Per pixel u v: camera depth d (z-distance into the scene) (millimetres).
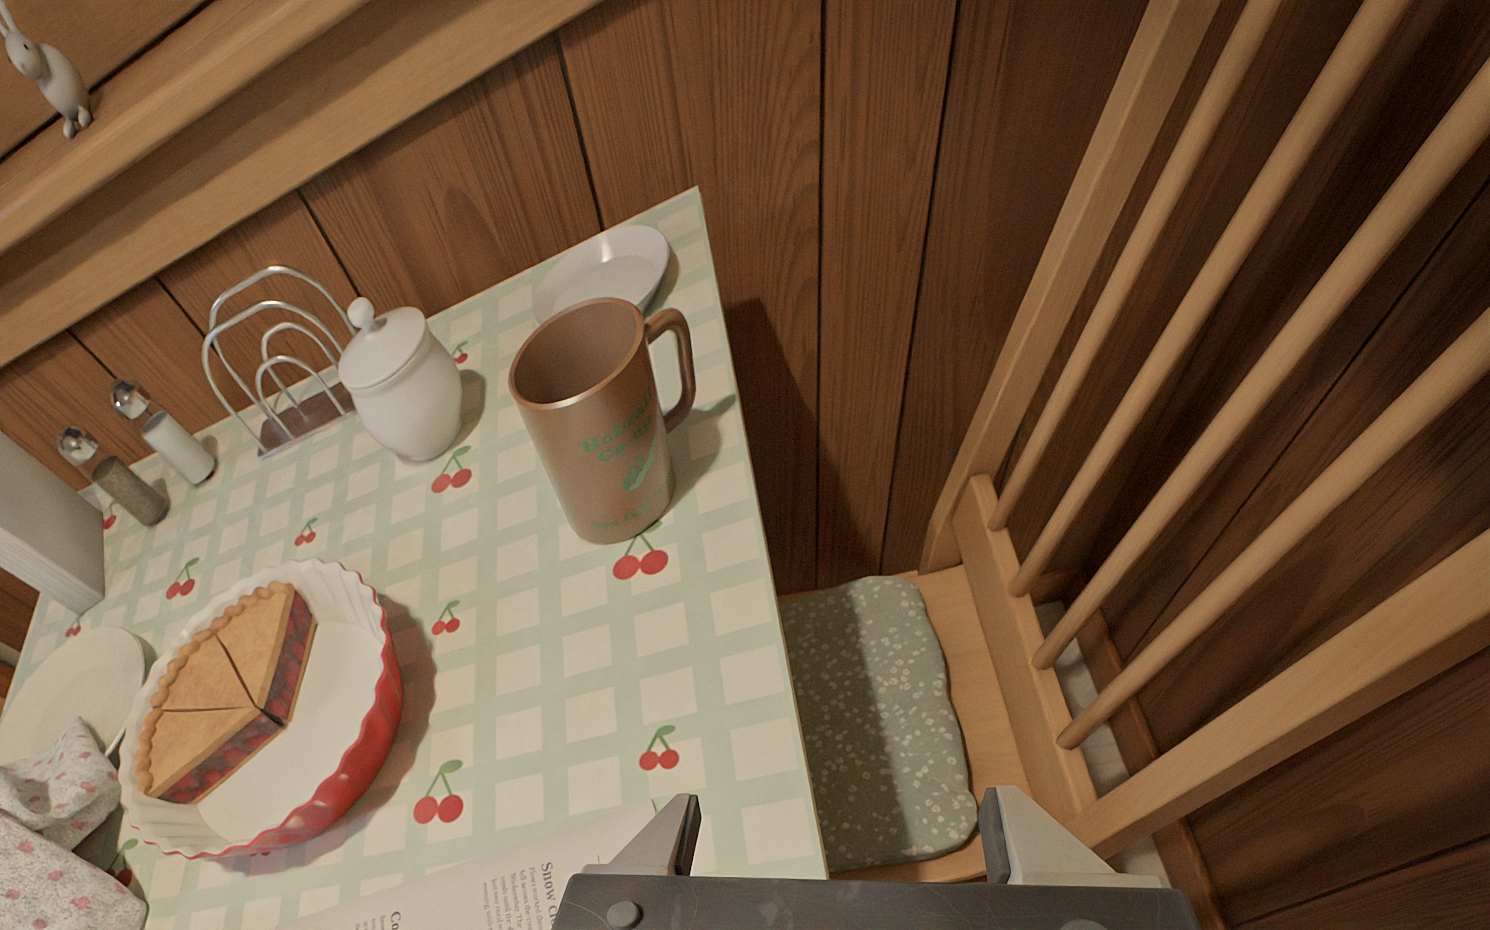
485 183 534
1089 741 961
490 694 398
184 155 500
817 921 98
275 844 384
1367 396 522
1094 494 861
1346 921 618
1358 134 498
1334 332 540
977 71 490
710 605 362
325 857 402
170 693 447
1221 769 317
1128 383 722
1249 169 553
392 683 385
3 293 577
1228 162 548
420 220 554
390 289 600
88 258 557
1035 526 906
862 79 490
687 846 153
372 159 517
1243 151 542
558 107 495
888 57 480
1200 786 335
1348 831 600
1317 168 533
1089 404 742
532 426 338
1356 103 495
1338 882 620
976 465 539
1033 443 455
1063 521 434
